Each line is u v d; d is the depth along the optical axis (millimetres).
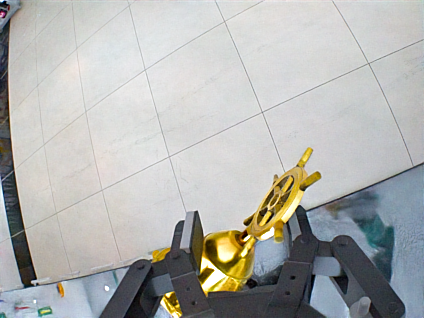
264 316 113
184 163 1847
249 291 137
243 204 1669
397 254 446
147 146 1978
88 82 2293
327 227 506
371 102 1395
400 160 1318
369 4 1398
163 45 1978
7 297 994
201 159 1798
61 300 815
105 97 2187
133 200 2007
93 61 2288
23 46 2910
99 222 2145
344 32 1463
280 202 184
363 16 1415
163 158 1917
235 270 193
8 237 2815
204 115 1806
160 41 1992
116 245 2060
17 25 3073
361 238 478
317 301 502
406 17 1305
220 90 1770
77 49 2404
